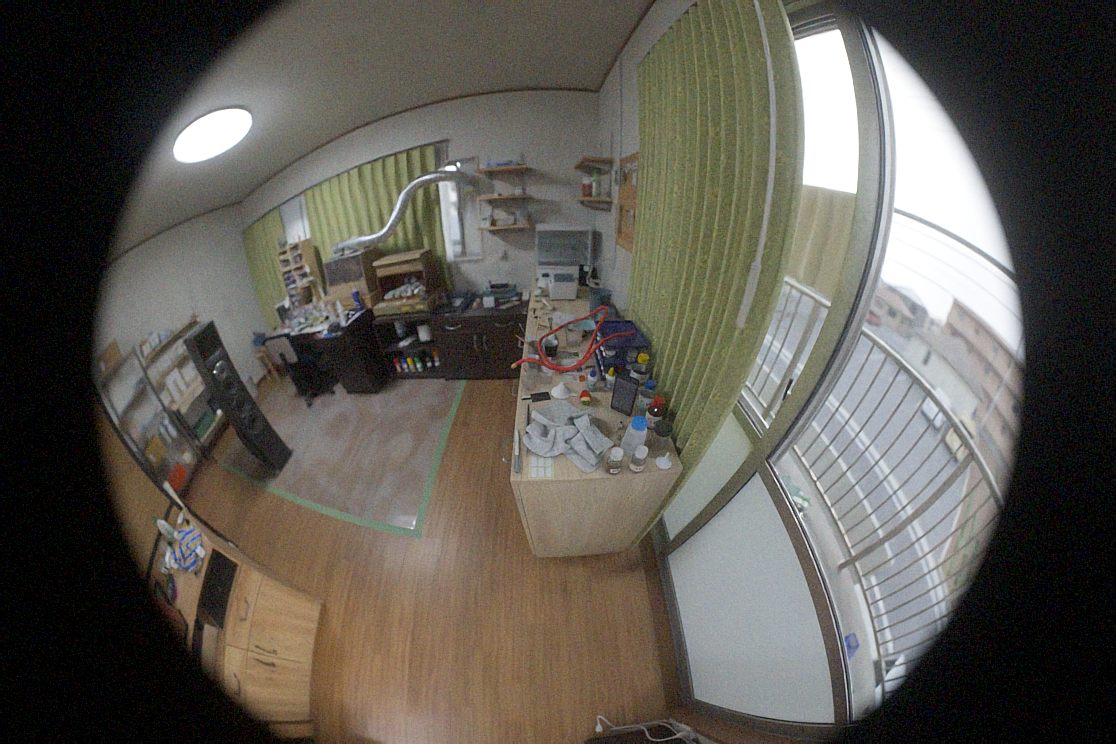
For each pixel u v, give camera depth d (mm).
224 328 1369
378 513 1143
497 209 1886
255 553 622
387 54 453
